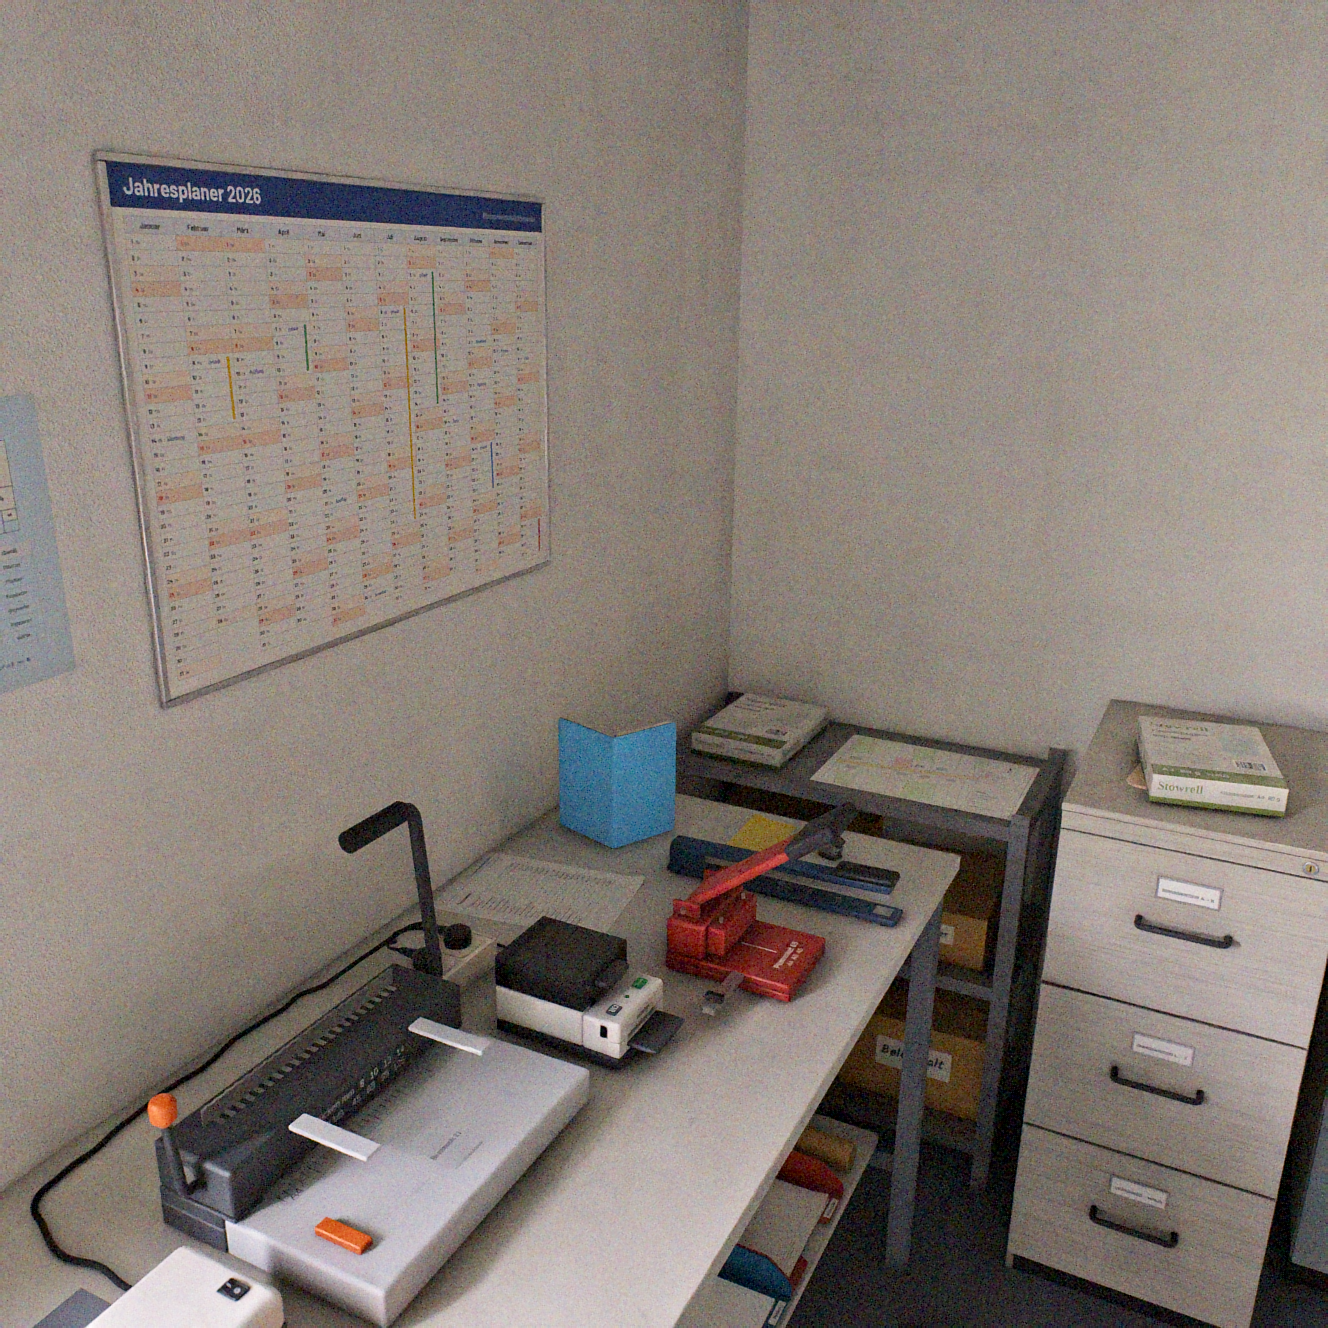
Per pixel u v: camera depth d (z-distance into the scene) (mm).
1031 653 2646
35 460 1242
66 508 1284
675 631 2693
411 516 1792
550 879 2033
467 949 1737
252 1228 1223
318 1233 1211
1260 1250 2126
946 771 2597
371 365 1664
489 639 2038
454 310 1808
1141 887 2045
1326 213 2181
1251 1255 2136
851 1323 2270
